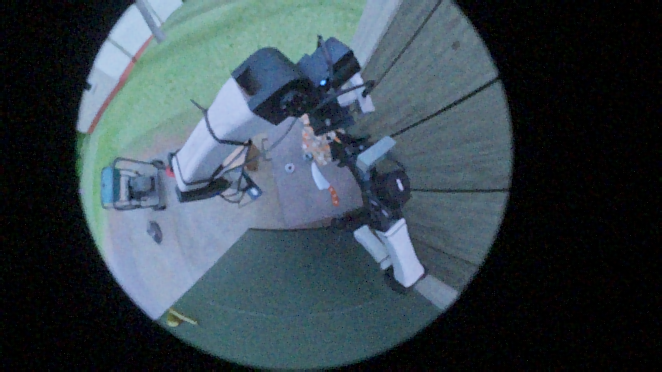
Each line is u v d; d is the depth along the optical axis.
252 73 0.099
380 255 0.253
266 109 0.106
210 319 0.124
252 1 2.325
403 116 0.279
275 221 1.028
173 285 0.701
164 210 0.994
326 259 0.524
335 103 0.216
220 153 0.141
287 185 0.590
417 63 0.171
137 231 0.853
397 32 0.177
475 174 0.086
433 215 0.189
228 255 0.532
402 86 0.248
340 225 0.534
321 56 0.118
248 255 0.563
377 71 0.322
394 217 0.197
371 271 0.353
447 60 0.096
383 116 0.368
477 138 0.080
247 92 0.125
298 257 0.572
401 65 0.221
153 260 0.768
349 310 0.188
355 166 0.246
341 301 0.234
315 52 0.121
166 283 0.685
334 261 0.495
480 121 0.069
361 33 0.286
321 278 0.379
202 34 1.915
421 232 0.221
